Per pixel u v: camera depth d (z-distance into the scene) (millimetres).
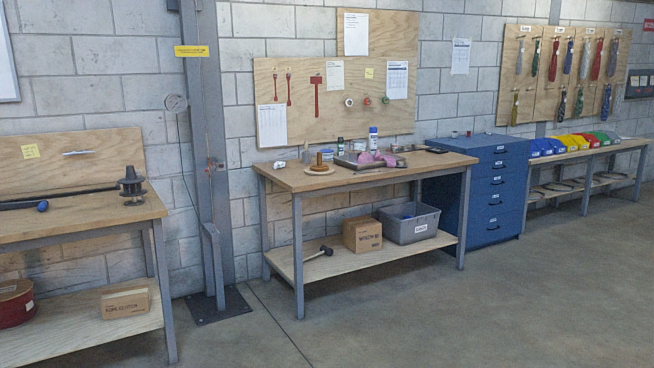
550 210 4870
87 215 2132
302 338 2677
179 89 2819
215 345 2618
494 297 3115
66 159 2572
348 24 3259
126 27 2597
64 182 2594
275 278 3412
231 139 3059
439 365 2432
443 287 3257
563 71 4497
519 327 2767
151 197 2403
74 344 2245
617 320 2832
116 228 2160
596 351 2536
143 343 2642
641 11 5007
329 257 3203
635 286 3248
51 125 2530
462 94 3991
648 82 5406
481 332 2720
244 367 2429
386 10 3389
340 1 3211
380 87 3525
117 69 2625
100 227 2079
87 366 2447
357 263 3106
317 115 3312
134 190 2255
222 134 3021
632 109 5383
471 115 4110
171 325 2403
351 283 3326
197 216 2931
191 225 3063
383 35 3427
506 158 3728
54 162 2546
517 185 3880
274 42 3046
